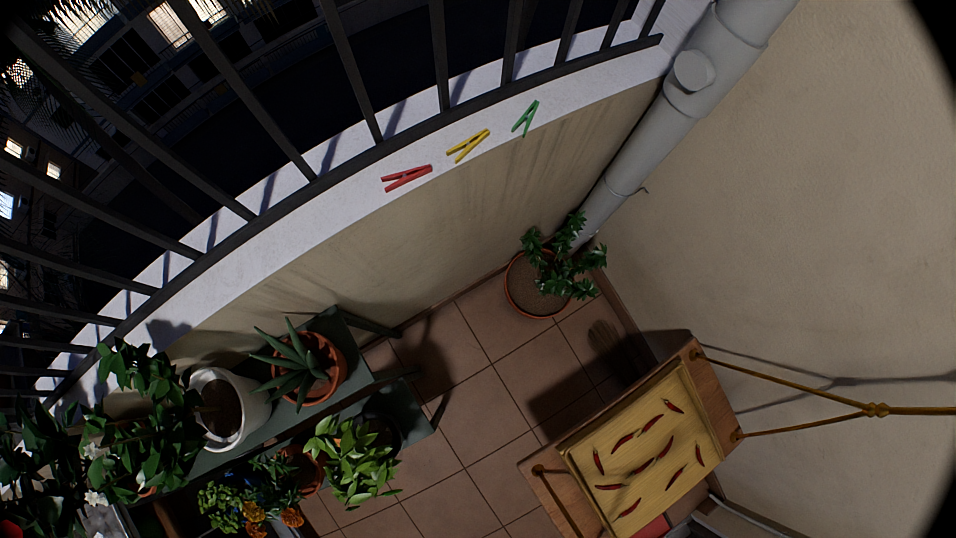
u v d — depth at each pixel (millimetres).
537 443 1284
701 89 435
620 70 527
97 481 224
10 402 364
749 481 915
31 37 83
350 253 543
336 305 698
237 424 534
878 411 315
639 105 610
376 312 956
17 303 216
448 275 1032
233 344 575
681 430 814
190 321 437
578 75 522
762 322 656
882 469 361
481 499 1237
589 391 1325
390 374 817
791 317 563
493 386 1333
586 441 816
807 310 514
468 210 659
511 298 1190
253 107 288
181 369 521
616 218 1058
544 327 1380
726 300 752
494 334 1375
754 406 784
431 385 1334
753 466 869
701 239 746
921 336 264
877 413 317
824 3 223
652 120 576
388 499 1235
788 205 471
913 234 248
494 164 539
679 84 463
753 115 451
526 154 566
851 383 438
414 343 1369
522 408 1314
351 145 492
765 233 552
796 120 377
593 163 806
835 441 503
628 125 685
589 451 810
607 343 1333
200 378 547
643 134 620
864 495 412
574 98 511
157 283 449
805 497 635
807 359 549
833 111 307
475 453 1278
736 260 664
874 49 195
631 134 682
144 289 393
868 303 365
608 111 568
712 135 563
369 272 662
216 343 526
